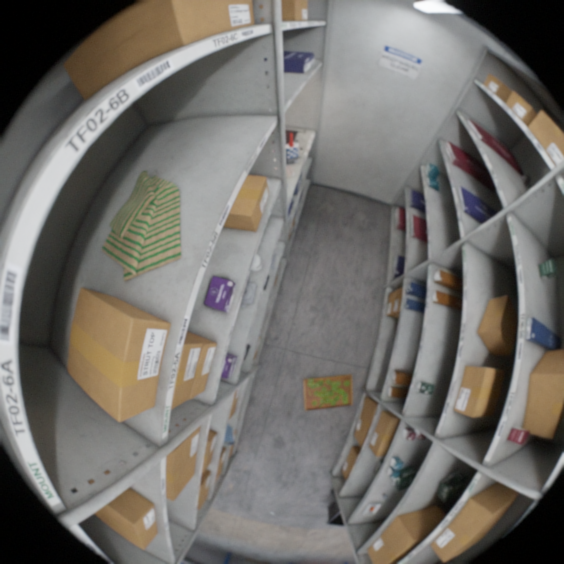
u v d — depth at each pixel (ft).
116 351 0.778
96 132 0.270
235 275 2.465
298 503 4.522
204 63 0.961
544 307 1.157
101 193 1.524
